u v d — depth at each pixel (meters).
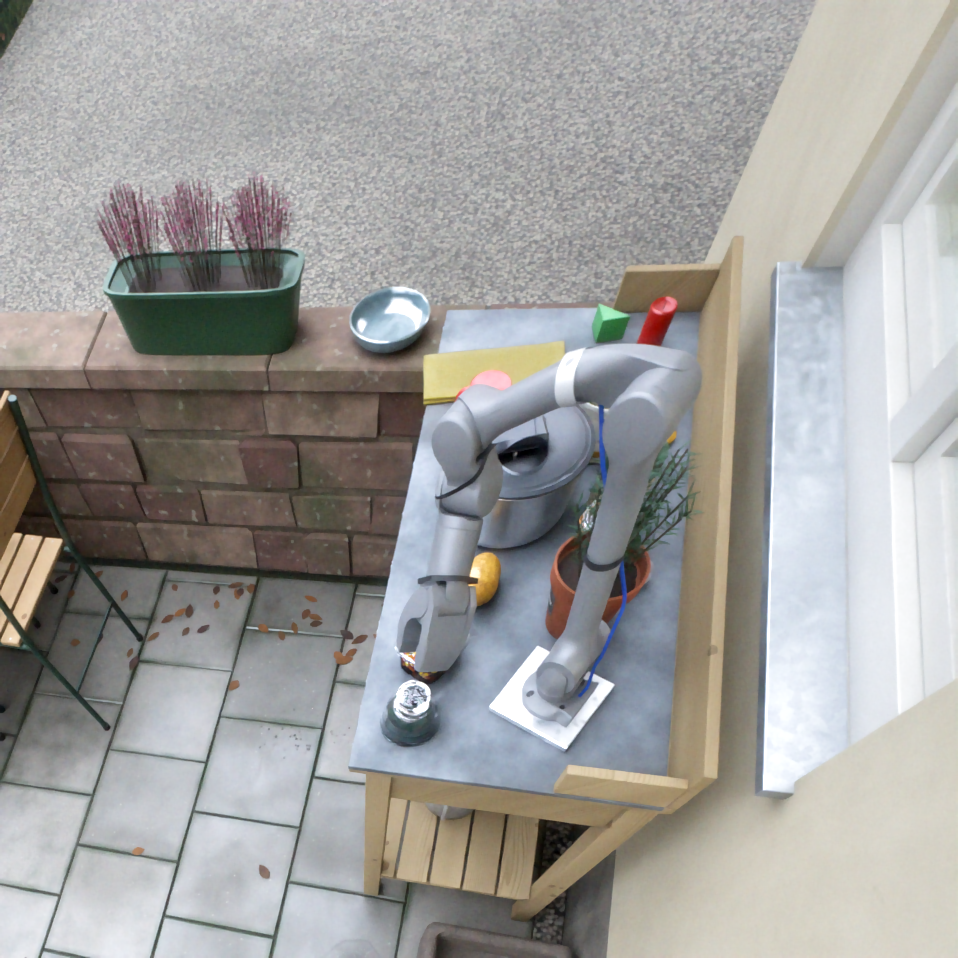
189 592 2.289
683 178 2.549
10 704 2.260
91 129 3.298
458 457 0.726
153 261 1.531
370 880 1.707
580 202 2.596
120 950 1.921
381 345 1.454
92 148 3.244
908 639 0.770
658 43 2.822
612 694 1.009
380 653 1.095
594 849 1.173
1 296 2.989
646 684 1.006
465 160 2.781
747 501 1.106
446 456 0.734
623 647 1.031
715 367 1.081
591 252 2.504
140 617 2.290
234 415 1.717
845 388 0.985
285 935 1.859
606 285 2.440
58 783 2.131
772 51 2.695
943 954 0.556
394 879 1.860
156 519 2.138
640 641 1.029
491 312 1.295
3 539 1.559
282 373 1.548
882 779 0.666
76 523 2.236
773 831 0.845
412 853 1.646
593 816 1.064
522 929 1.764
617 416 0.582
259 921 1.883
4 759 2.193
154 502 2.066
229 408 1.700
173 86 3.303
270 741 2.058
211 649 2.200
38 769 2.160
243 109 3.147
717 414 1.031
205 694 2.149
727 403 1.009
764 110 2.596
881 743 0.678
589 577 0.760
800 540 0.919
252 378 1.577
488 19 3.065
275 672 2.133
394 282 2.620
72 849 2.049
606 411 1.046
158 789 2.067
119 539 2.263
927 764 0.612
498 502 1.010
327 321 1.561
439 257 2.624
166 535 2.198
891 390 0.878
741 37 2.751
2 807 2.136
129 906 1.960
